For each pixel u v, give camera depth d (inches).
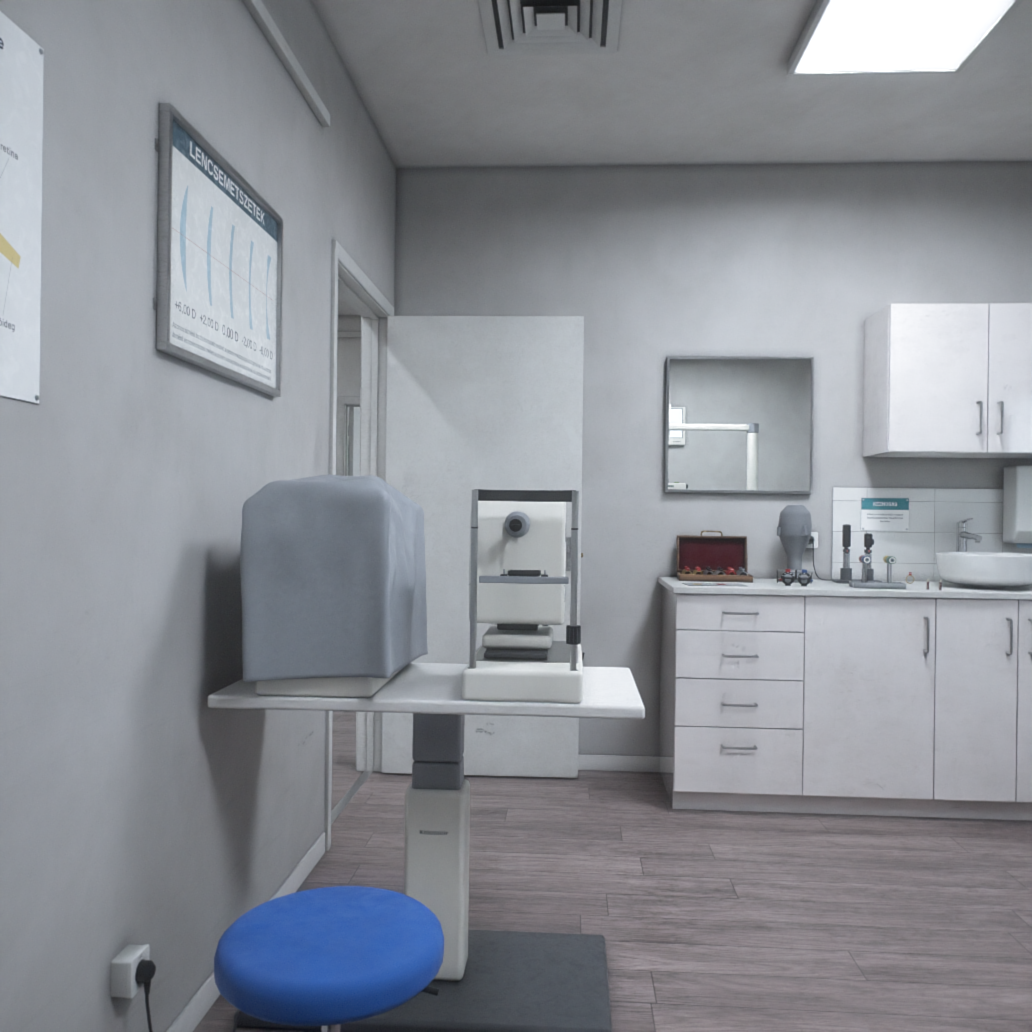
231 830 86.86
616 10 110.33
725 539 156.22
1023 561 135.35
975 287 155.81
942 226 156.16
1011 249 155.43
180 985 75.82
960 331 143.33
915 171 156.46
